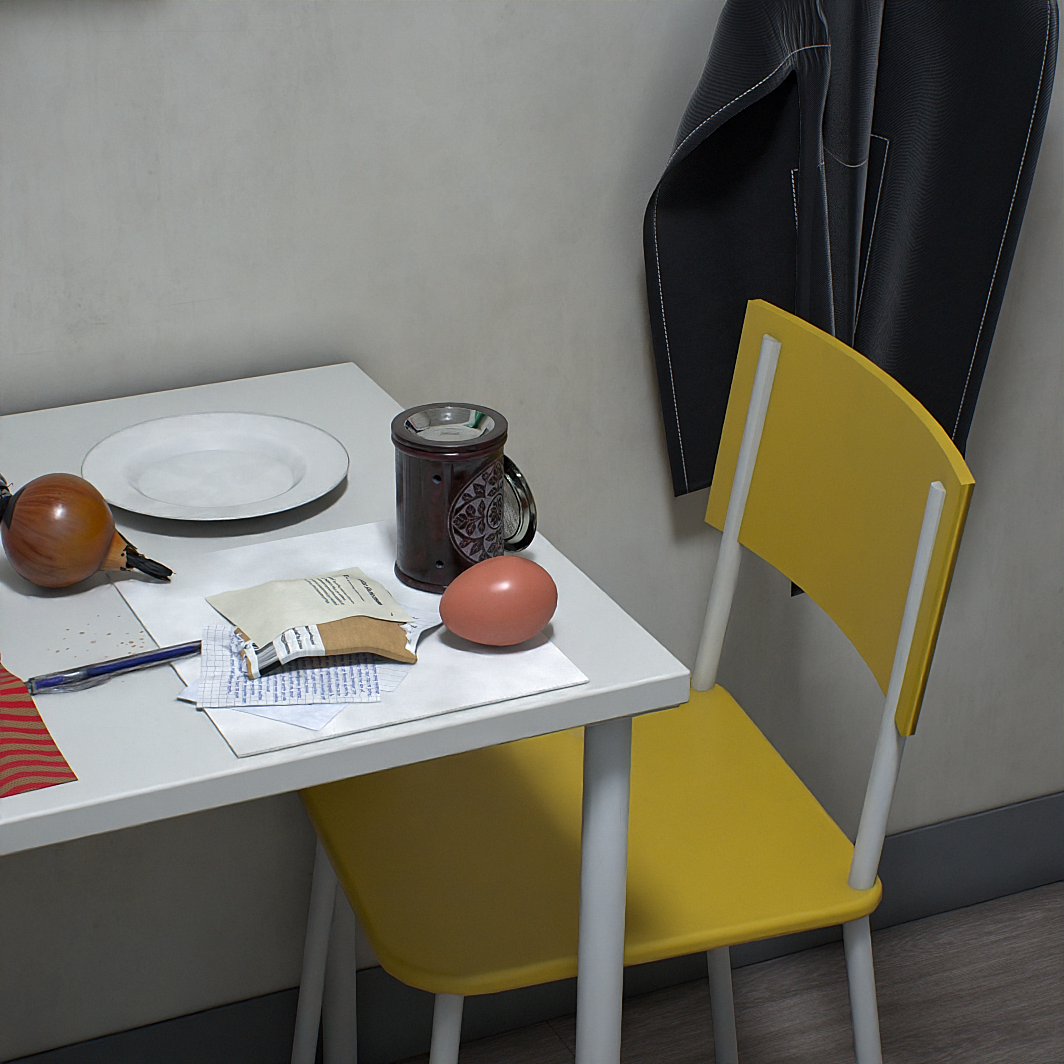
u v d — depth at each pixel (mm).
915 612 1883
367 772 1601
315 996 2271
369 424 2046
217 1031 2392
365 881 1965
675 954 1907
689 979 2628
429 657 1686
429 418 1780
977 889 2759
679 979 2622
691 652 2466
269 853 2345
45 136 1984
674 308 2250
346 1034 2386
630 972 2589
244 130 2054
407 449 1734
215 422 2000
